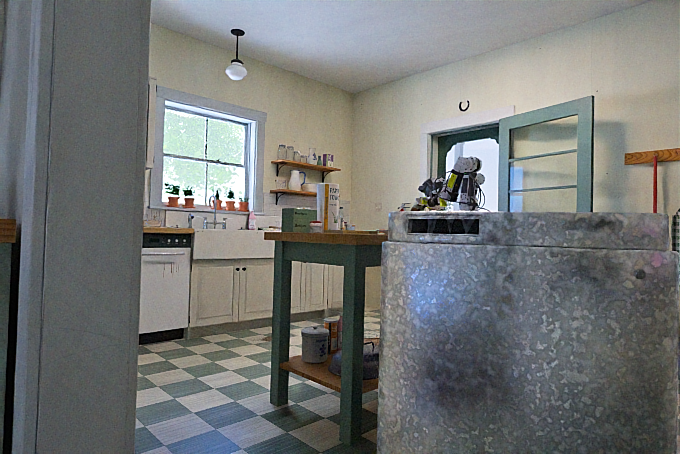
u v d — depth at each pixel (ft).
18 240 2.721
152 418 6.626
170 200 12.945
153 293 10.729
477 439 3.677
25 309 2.046
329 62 15.139
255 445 5.876
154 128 11.620
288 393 7.803
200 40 13.636
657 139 10.538
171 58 12.998
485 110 13.902
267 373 8.873
